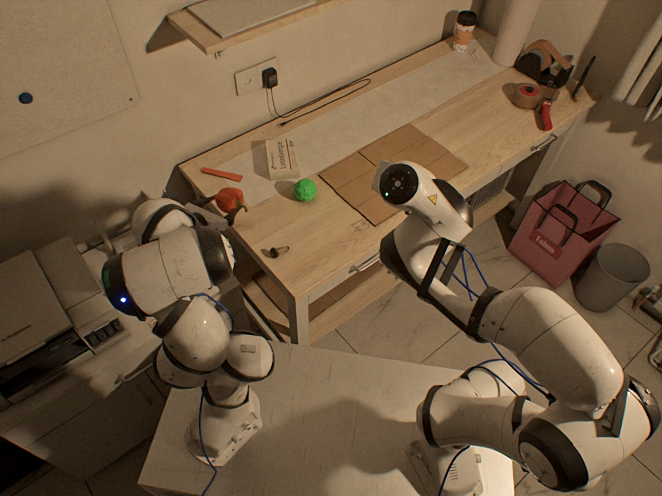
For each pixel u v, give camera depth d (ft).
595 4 6.198
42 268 4.723
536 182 7.873
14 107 4.068
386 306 7.805
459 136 5.966
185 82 5.011
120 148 5.025
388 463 4.125
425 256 2.696
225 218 4.477
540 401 6.896
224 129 5.768
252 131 5.965
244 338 3.450
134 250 2.595
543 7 6.748
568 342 2.129
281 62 5.660
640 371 7.195
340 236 4.979
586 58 6.629
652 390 7.020
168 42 4.609
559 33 6.752
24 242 5.019
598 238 7.238
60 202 4.985
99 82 4.393
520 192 8.762
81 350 4.601
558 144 7.198
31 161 4.506
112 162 5.072
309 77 6.112
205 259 2.571
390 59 6.914
